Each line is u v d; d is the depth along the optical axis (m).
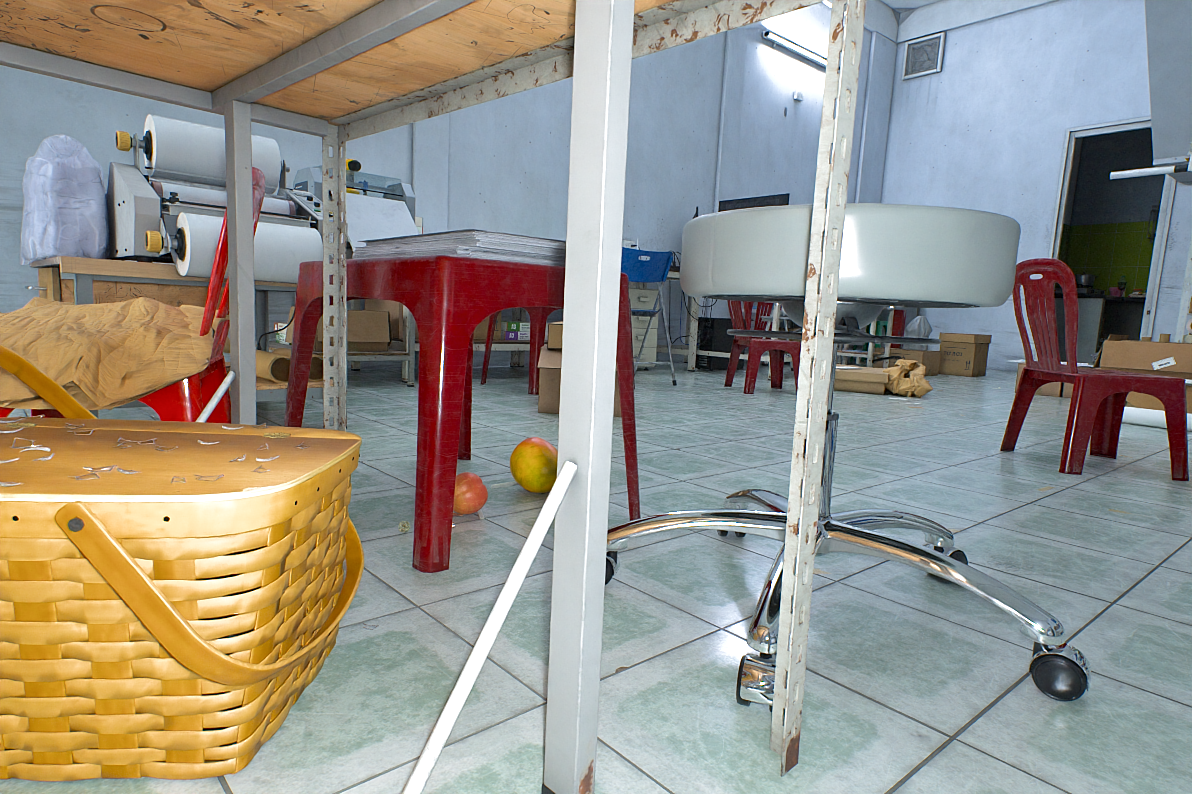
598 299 0.539
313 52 0.858
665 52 5.660
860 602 1.083
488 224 4.774
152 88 1.062
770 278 0.835
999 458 2.342
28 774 0.617
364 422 2.449
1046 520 1.608
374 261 1.276
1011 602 0.859
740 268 0.860
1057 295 7.806
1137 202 8.331
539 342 3.449
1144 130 8.264
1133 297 7.887
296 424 1.638
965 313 7.485
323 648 0.816
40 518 0.560
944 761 0.703
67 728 0.610
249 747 0.638
